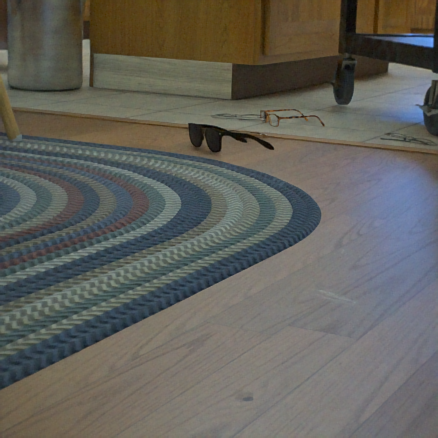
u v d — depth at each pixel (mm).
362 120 2995
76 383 1015
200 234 1600
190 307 1258
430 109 2707
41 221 1645
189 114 3005
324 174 2146
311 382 1036
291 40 3471
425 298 1324
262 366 1075
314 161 2295
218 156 2320
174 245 1531
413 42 3010
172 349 1115
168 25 3447
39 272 1370
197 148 2418
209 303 1276
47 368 1051
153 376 1039
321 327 1201
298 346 1137
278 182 2022
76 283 1326
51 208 1733
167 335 1158
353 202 1884
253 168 2188
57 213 1707
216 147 2359
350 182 2070
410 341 1164
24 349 1086
